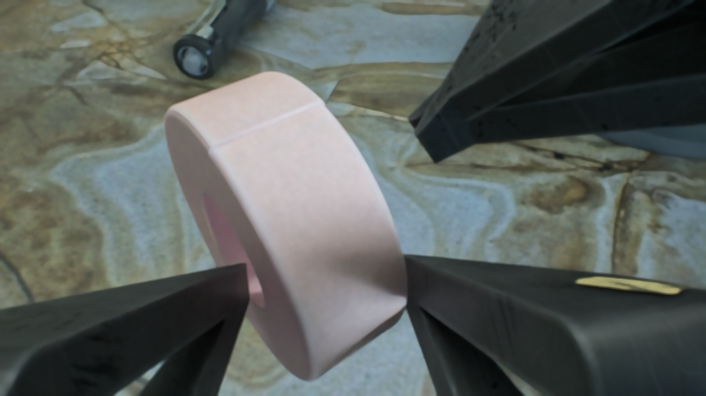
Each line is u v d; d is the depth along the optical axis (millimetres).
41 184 262
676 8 75
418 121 107
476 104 100
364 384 193
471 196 281
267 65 375
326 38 417
